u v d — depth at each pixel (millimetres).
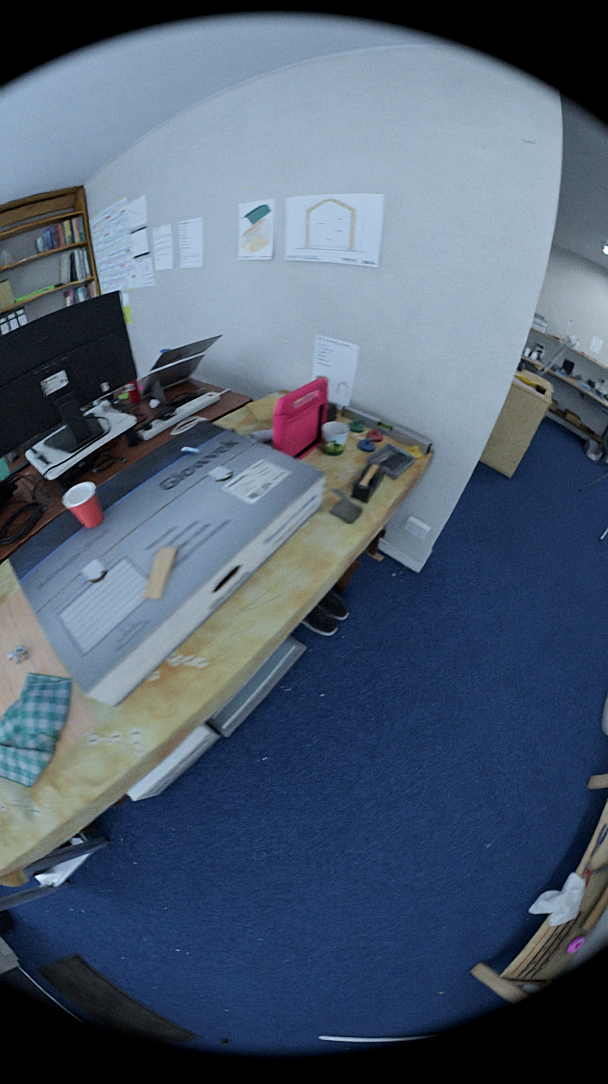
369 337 1028
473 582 1583
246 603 724
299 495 760
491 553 1711
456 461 1114
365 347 1069
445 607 1494
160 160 775
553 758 885
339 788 974
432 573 1633
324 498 945
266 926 549
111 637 523
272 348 1366
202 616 669
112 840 764
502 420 1979
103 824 808
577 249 1352
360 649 1375
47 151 435
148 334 1923
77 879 587
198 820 879
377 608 1509
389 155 441
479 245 537
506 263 525
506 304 618
